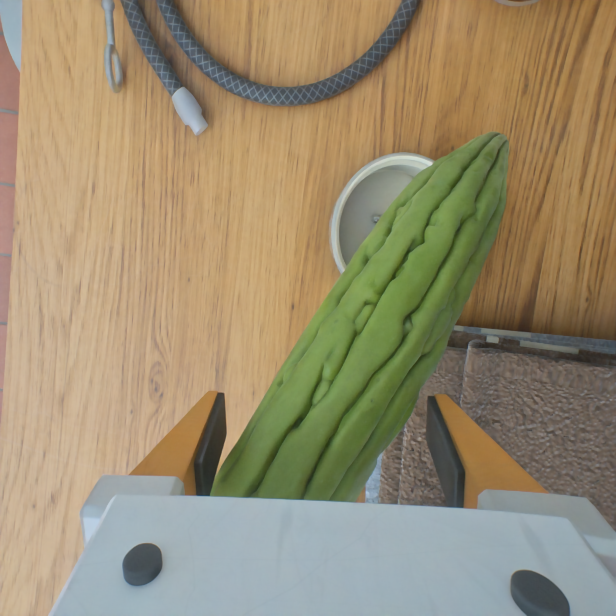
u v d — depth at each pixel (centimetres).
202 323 38.9
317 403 13.4
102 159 38.1
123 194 38.3
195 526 8.5
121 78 37.0
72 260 38.9
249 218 38.0
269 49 36.8
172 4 35.8
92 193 38.4
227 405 39.4
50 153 38.3
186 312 38.9
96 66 37.5
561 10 35.7
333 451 13.1
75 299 39.2
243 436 14.4
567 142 36.5
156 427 39.9
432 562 7.6
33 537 41.2
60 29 37.4
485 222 15.3
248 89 36.0
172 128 37.7
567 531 8.1
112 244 38.7
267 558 7.9
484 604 7.0
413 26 36.2
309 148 37.3
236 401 39.4
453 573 7.5
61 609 7.3
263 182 37.7
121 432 40.0
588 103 36.2
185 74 37.3
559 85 36.2
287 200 37.7
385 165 33.5
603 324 37.5
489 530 8.2
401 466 31.8
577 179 36.7
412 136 36.9
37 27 37.5
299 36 36.6
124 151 38.0
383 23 36.3
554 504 9.9
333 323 14.1
